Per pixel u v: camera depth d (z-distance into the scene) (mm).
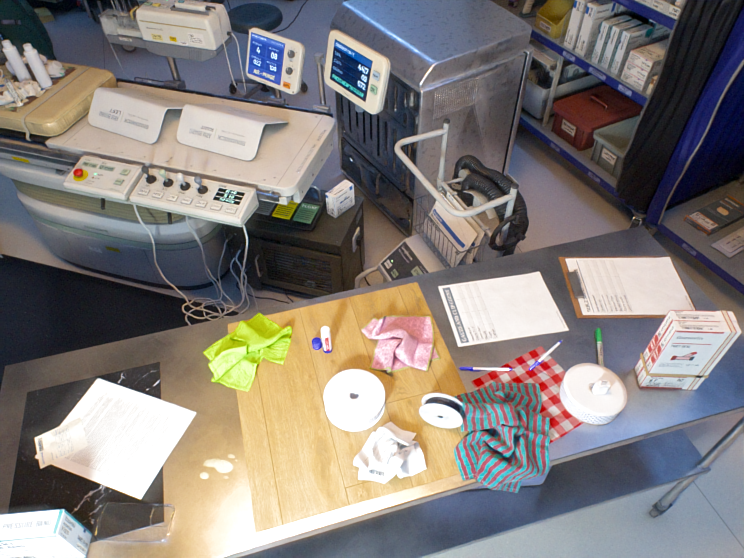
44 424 1307
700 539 1937
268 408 1324
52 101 2282
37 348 2505
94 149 2184
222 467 1230
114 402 1341
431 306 1526
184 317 2608
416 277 1599
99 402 1342
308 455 1244
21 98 2275
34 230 3045
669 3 2332
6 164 2400
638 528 1962
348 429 1284
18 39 3647
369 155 2923
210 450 1258
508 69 2453
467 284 1575
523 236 1922
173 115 2340
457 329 1471
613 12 2711
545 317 1493
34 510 1176
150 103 2211
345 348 1436
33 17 3754
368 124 2780
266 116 2280
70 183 2067
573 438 1263
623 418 1294
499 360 1405
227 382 1373
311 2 5005
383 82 1775
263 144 2191
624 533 1951
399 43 2357
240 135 2123
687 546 1922
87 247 2642
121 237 2498
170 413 1319
